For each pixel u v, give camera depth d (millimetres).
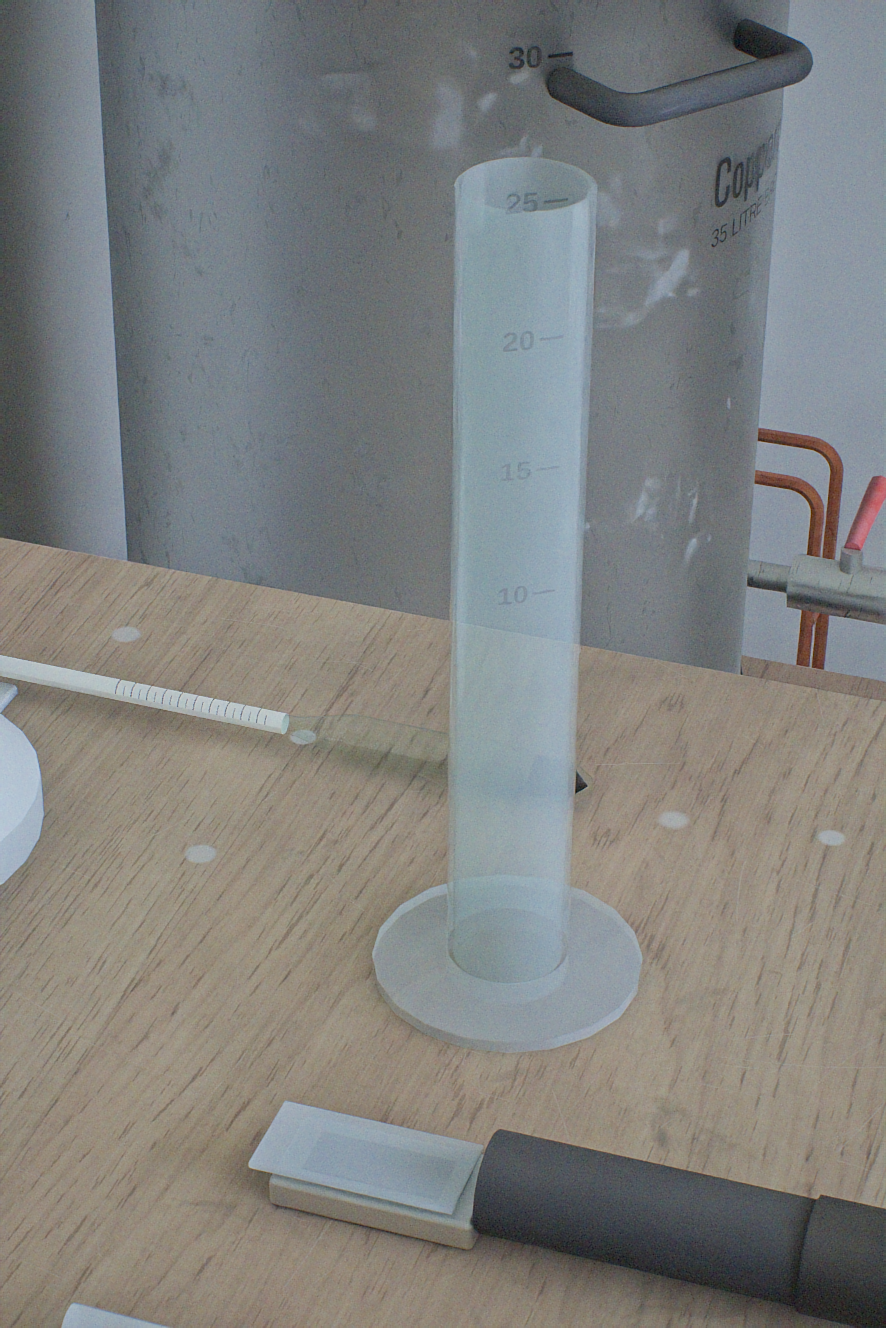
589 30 1200
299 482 1316
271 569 1349
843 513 2312
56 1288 786
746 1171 827
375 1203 800
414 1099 852
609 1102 852
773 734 1015
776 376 2269
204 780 989
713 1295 786
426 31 1188
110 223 1364
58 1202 814
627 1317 779
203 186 1265
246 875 944
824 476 2301
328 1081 859
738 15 1250
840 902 934
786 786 989
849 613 1529
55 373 1713
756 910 930
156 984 896
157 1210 812
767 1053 871
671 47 1226
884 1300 756
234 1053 869
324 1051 870
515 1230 789
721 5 1237
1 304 1627
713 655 1442
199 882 940
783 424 2289
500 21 1188
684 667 1052
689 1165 829
